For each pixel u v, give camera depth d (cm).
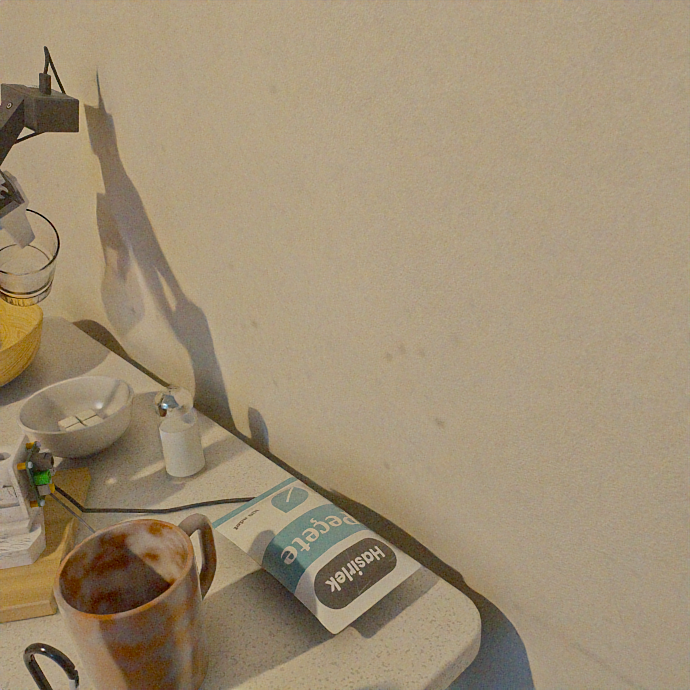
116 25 61.5
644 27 28.4
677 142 29.0
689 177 29.2
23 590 48.7
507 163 35.7
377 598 45.6
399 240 43.8
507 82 34.1
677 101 28.5
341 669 43.2
